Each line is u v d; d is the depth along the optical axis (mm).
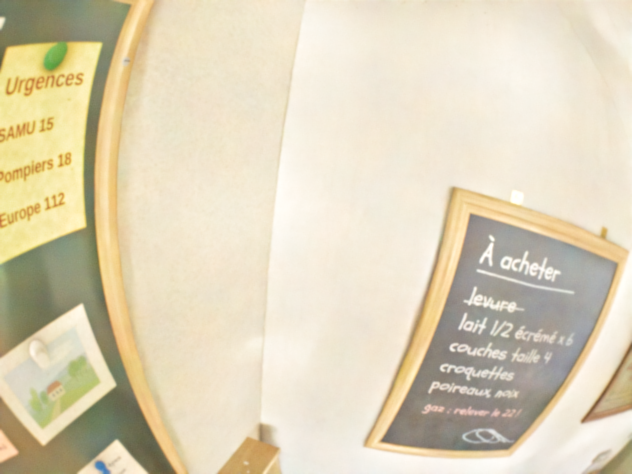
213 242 386
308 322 560
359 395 564
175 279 324
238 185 412
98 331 205
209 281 394
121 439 216
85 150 165
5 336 92
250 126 400
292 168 499
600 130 266
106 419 200
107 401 207
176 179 292
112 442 200
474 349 451
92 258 195
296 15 409
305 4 412
